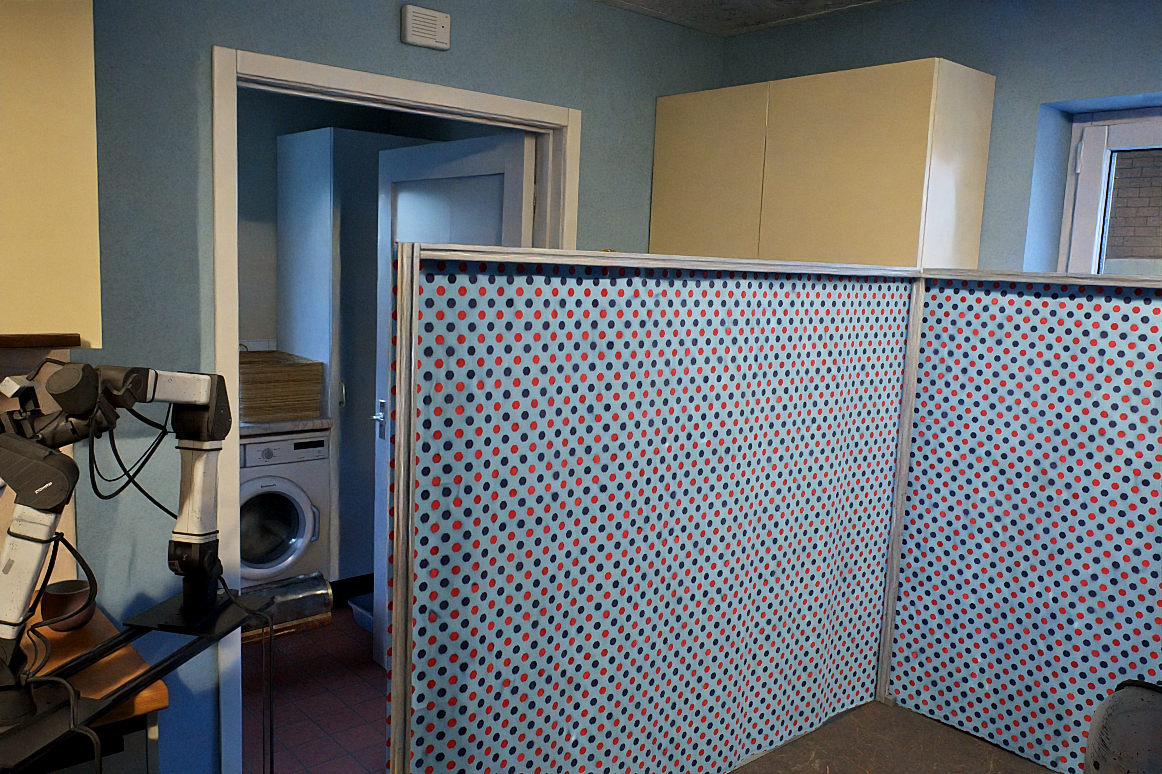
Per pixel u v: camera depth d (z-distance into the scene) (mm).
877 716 1986
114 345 2030
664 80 2987
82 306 1699
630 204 2960
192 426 1779
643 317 1454
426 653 1278
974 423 1882
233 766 2318
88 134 1670
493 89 2574
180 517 1788
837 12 2781
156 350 2088
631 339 1442
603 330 1408
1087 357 1712
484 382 1275
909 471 1994
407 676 1224
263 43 2154
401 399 1170
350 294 4154
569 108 2738
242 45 2124
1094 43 2275
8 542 1339
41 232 1642
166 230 2069
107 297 2009
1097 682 1734
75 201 1670
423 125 4585
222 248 2140
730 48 3121
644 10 2847
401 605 1203
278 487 4014
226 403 1806
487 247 1219
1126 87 2227
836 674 1971
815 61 2875
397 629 1211
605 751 1522
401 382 1168
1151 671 1660
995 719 1888
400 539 1192
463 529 1282
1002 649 1869
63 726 1386
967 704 1931
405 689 1229
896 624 2036
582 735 1494
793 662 1851
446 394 1241
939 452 1939
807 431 1783
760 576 1750
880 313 1892
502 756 1387
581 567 1446
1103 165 2440
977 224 2492
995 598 1875
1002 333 1831
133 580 2119
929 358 1946
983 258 2512
